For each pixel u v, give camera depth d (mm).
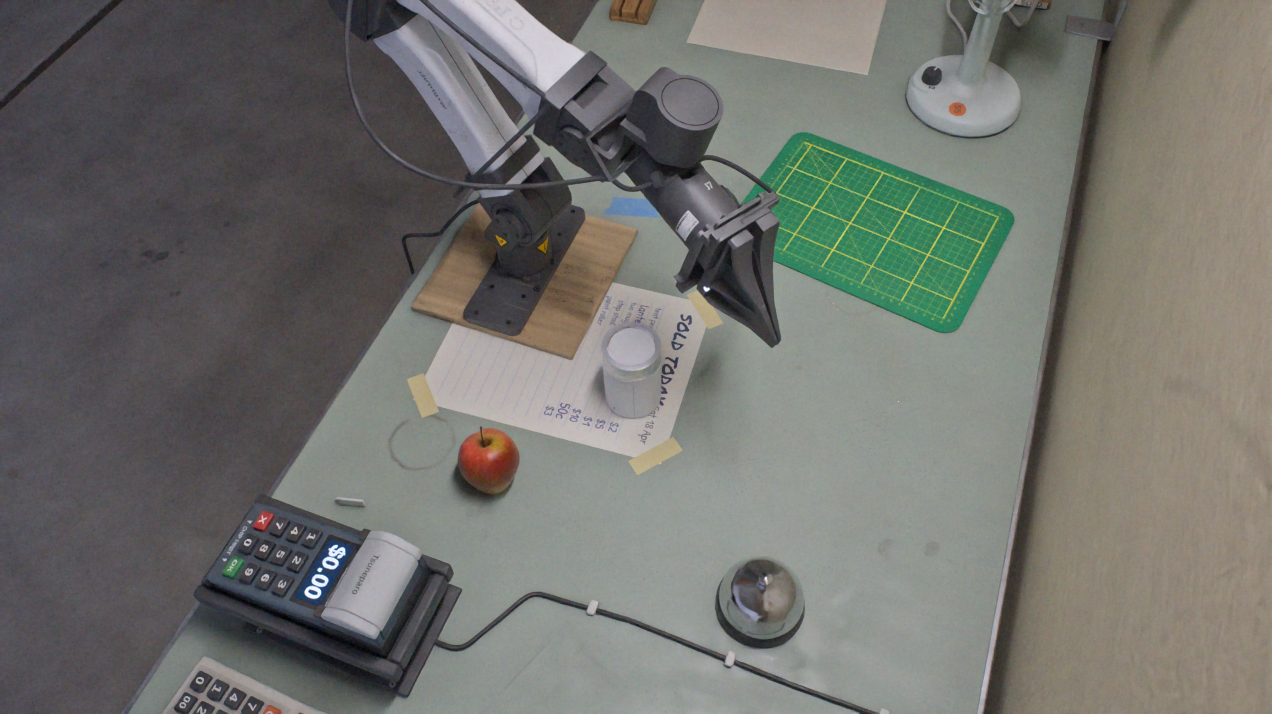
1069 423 929
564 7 2699
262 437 1919
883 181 1233
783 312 1119
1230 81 741
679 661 890
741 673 883
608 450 1018
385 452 1022
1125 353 804
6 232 2247
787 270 1155
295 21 2684
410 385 1069
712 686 877
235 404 1964
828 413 1040
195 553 1779
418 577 850
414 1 869
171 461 1891
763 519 970
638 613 917
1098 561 705
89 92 2527
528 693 876
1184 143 820
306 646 898
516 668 889
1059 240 1174
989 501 977
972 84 1277
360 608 797
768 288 853
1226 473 525
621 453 1016
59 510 1835
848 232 1184
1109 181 1093
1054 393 1041
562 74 856
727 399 1052
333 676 888
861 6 1444
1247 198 624
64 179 2344
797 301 1128
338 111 2468
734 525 967
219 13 2711
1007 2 1181
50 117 2474
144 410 1960
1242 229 616
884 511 973
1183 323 676
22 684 1648
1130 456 705
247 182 2327
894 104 1319
